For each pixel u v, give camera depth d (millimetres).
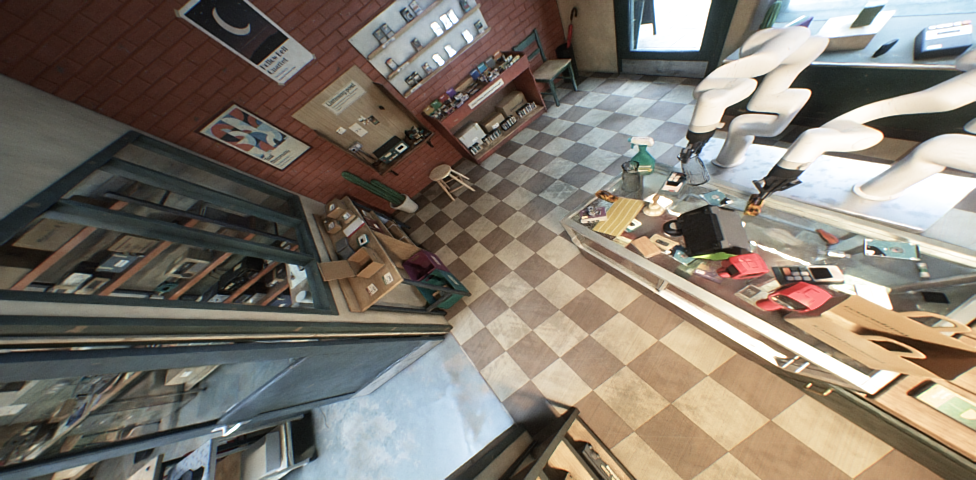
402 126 2832
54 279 2197
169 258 2543
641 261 1048
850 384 696
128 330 823
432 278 2480
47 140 1260
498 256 2469
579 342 1805
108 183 1977
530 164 2938
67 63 1549
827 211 880
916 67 1334
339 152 2692
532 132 3220
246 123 2151
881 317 623
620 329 1740
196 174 2212
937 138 737
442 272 2417
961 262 716
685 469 1308
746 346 1113
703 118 753
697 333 1561
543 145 3011
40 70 1518
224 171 2195
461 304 2367
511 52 2694
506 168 3077
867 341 580
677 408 1432
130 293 2513
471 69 2819
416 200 3521
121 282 2088
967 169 715
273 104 2164
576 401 1639
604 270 1984
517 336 2004
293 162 2521
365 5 2048
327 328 1350
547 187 2656
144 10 1561
